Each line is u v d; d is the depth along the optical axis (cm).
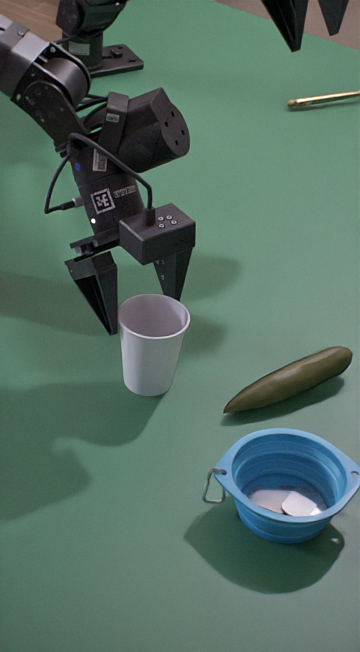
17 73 133.8
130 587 123.5
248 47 215.9
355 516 133.2
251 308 159.5
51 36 409.9
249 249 169.5
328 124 197.4
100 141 135.0
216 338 154.3
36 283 160.1
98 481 134.2
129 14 222.2
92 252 138.2
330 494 133.1
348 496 128.0
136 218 133.8
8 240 166.8
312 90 205.7
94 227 139.6
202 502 133.0
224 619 121.4
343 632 121.3
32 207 173.2
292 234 173.0
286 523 125.7
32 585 122.8
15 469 134.6
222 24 222.0
